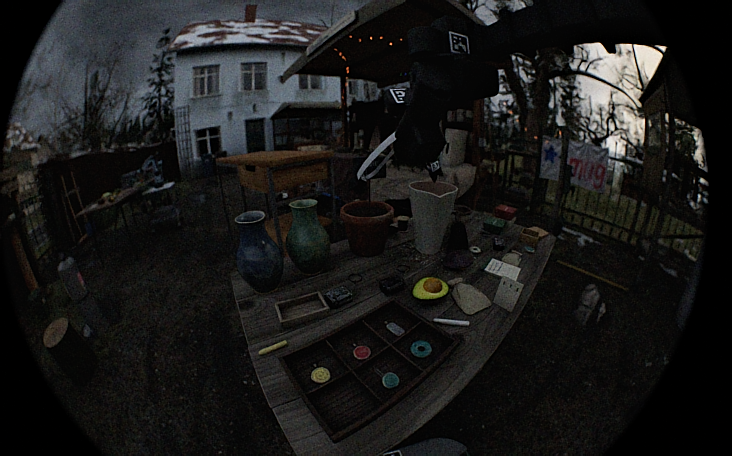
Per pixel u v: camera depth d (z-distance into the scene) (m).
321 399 0.229
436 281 0.415
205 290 1.469
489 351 0.278
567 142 1.106
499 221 0.714
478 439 0.441
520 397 0.562
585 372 0.468
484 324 0.340
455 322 0.350
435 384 0.243
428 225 0.571
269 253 0.437
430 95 0.209
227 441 0.444
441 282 0.436
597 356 0.501
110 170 3.626
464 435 0.484
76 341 0.343
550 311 1.023
